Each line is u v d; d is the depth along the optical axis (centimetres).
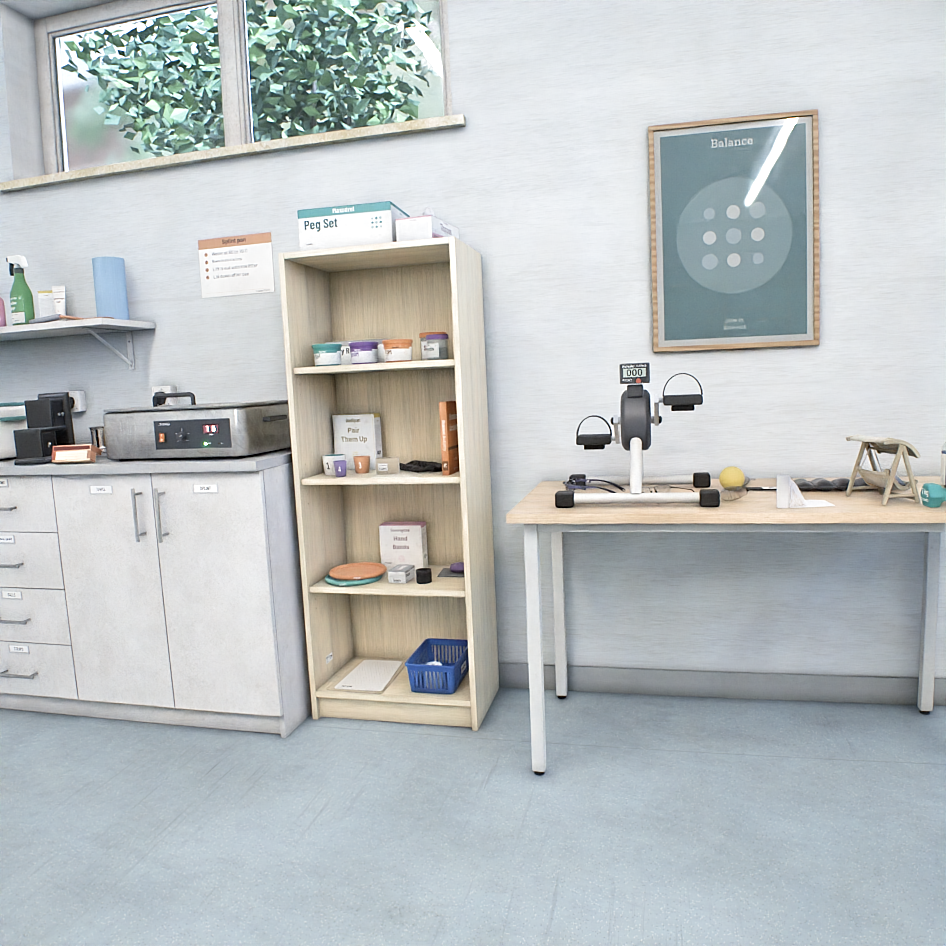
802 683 242.4
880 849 164.7
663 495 193.1
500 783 202.5
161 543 233.2
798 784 193.8
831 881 155.3
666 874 161.2
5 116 285.6
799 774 198.7
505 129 242.7
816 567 237.9
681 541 246.8
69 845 179.7
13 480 243.7
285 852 175.1
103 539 238.2
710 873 160.6
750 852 167.0
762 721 230.6
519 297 248.7
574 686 260.5
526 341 250.1
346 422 257.8
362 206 225.3
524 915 150.7
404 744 227.2
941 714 227.5
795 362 231.6
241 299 272.0
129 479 233.0
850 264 224.3
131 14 286.6
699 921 146.2
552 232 243.5
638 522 186.2
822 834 171.8
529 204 244.1
